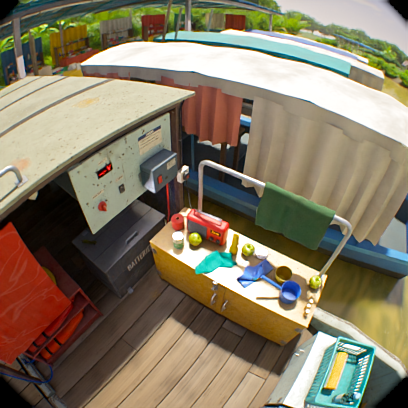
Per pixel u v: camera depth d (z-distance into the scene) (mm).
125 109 1138
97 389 1144
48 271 1251
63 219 2297
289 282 1245
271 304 1212
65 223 2258
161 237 1545
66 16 6368
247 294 1263
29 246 1994
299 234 1213
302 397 837
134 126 1126
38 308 897
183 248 1488
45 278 908
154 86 1423
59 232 2168
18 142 944
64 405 970
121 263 1564
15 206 708
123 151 1104
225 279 1335
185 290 1678
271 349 1448
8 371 735
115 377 1243
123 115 1082
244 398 1174
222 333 1558
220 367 1360
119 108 1153
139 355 1397
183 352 1441
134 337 1499
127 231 1696
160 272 1741
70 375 1178
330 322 1389
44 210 2377
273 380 1263
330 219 1044
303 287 1281
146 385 1229
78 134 954
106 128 983
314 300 1212
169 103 1192
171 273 1631
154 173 1229
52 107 1269
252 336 1534
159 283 1853
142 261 1795
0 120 1248
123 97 1283
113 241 1623
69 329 1337
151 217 1804
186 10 5528
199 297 1612
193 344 1490
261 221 1320
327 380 846
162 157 1295
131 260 1658
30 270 814
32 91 1725
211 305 1483
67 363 1246
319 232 1109
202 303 1652
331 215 1040
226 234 1462
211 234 1462
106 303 1680
